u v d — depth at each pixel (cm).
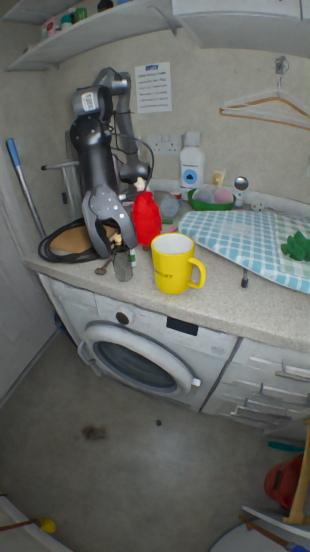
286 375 35.6
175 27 37.8
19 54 45.8
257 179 68.6
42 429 88.9
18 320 108.2
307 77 35.1
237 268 45.7
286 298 37.9
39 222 74.5
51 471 71.3
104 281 44.6
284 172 61.9
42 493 60.8
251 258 33.7
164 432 90.5
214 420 93.1
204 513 56.1
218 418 93.7
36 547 30.4
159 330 52.8
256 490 60.7
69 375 116.2
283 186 65.4
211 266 46.6
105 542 44.6
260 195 71.1
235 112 55.5
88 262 50.2
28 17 32.0
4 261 91.8
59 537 43.0
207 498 62.0
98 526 51.3
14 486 60.1
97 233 34.9
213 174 70.9
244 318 35.2
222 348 47.0
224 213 47.8
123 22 33.2
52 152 92.3
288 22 16.1
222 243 37.5
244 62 41.2
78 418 96.0
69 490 64.7
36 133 78.3
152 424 94.1
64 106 75.0
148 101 63.6
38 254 55.1
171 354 58.4
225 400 65.3
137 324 55.2
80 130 29.5
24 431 86.3
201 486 67.2
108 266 48.5
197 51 43.7
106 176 33.2
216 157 70.0
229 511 54.9
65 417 95.8
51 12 34.3
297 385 44.3
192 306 38.1
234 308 37.1
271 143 57.4
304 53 27.7
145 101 64.0
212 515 54.7
